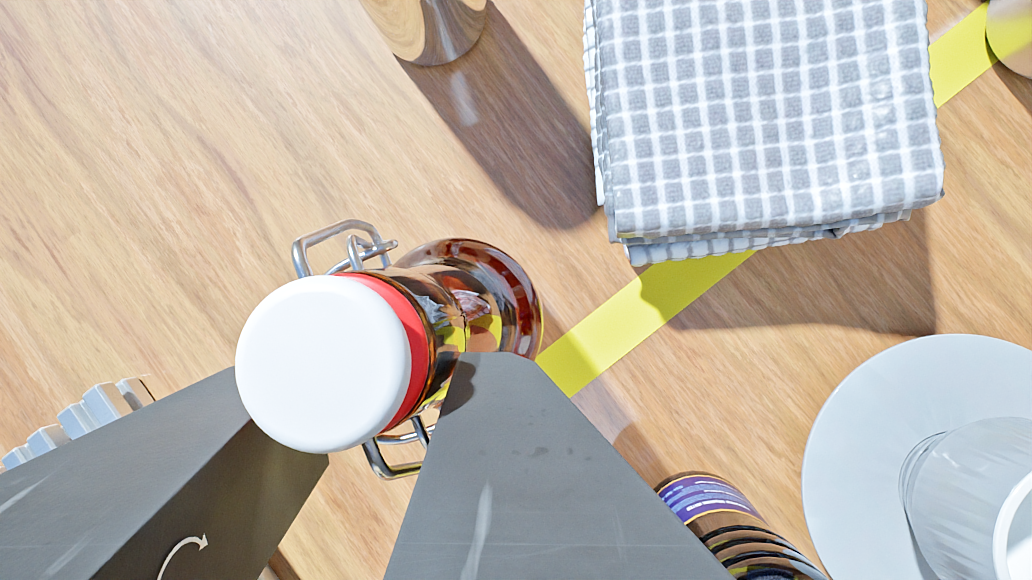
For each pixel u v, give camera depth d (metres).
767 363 0.299
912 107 0.226
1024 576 0.250
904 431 0.278
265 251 0.317
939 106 0.299
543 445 0.074
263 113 0.320
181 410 0.087
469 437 0.076
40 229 0.325
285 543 0.310
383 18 0.260
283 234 0.317
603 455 0.071
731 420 0.299
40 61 0.329
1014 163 0.296
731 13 0.238
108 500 0.065
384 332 0.075
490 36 0.314
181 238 0.320
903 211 0.248
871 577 0.274
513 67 0.313
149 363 0.319
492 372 0.097
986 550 0.210
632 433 0.302
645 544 0.056
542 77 0.312
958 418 0.277
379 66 0.317
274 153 0.319
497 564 0.053
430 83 0.315
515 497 0.063
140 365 0.319
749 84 0.242
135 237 0.322
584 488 0.065
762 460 0.298
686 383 0.301
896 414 0.278
